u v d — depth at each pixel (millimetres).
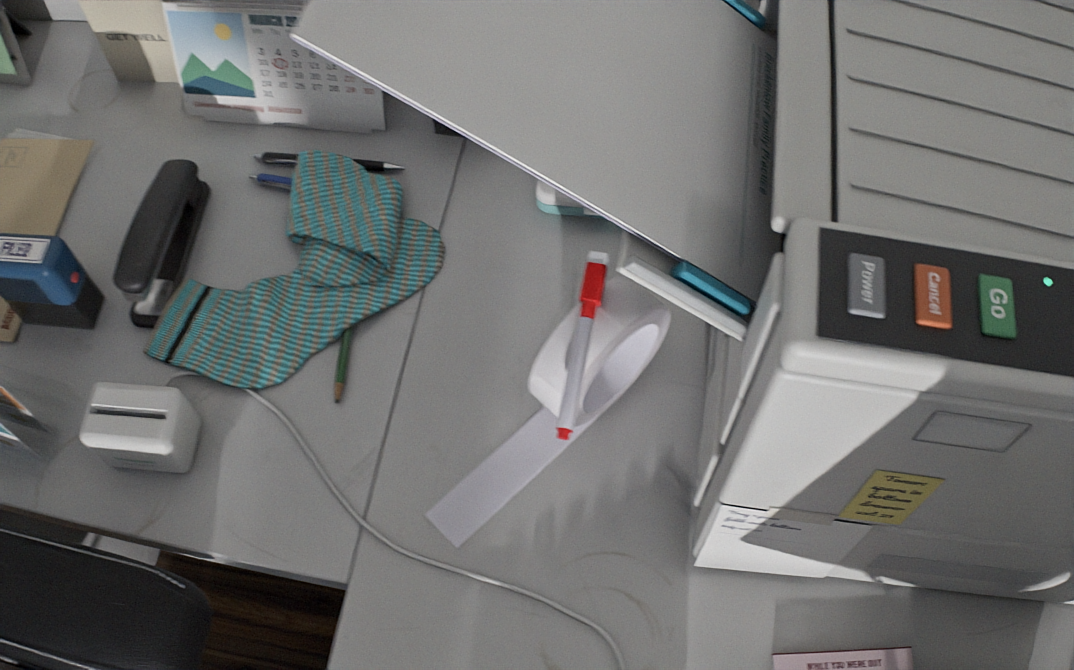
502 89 456
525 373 732
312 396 725
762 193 552
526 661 627
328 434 710
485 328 751
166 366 740
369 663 628
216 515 680
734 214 530
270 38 786
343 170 807
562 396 607
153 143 854
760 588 648
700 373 729
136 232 733
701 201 516
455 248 788
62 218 815
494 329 751
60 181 831
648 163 500
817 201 431
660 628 636
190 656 588
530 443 703
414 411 718
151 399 662
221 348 741
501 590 652
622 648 630
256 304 744
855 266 396
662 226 491
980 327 384
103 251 796
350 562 662
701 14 576
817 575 638
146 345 740
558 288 768
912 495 490
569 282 770
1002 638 622
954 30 497
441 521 675
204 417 718
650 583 652
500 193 814
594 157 478
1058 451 418
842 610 638
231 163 839
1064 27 510
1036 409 392
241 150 846
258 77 817
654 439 704
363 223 770
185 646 587
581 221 799
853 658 616
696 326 749
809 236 409
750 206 541
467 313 758
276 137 852
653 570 656
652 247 494
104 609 585
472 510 679
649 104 516
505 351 741
